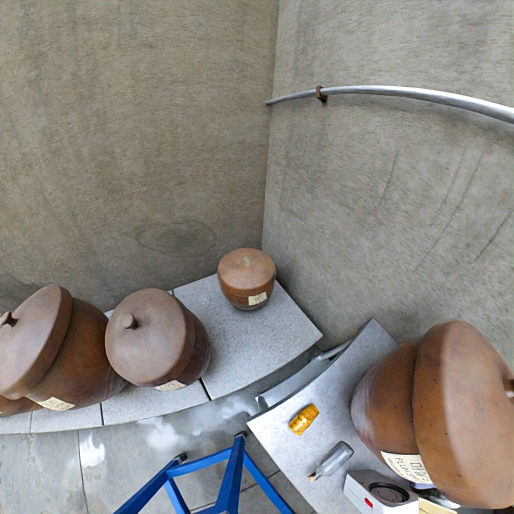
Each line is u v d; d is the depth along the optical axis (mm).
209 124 414
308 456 87
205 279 826
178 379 240
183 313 324
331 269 536
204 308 681
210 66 239
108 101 148
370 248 366
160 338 241
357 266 425
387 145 213
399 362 115
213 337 569
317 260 594
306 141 423
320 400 189
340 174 374
